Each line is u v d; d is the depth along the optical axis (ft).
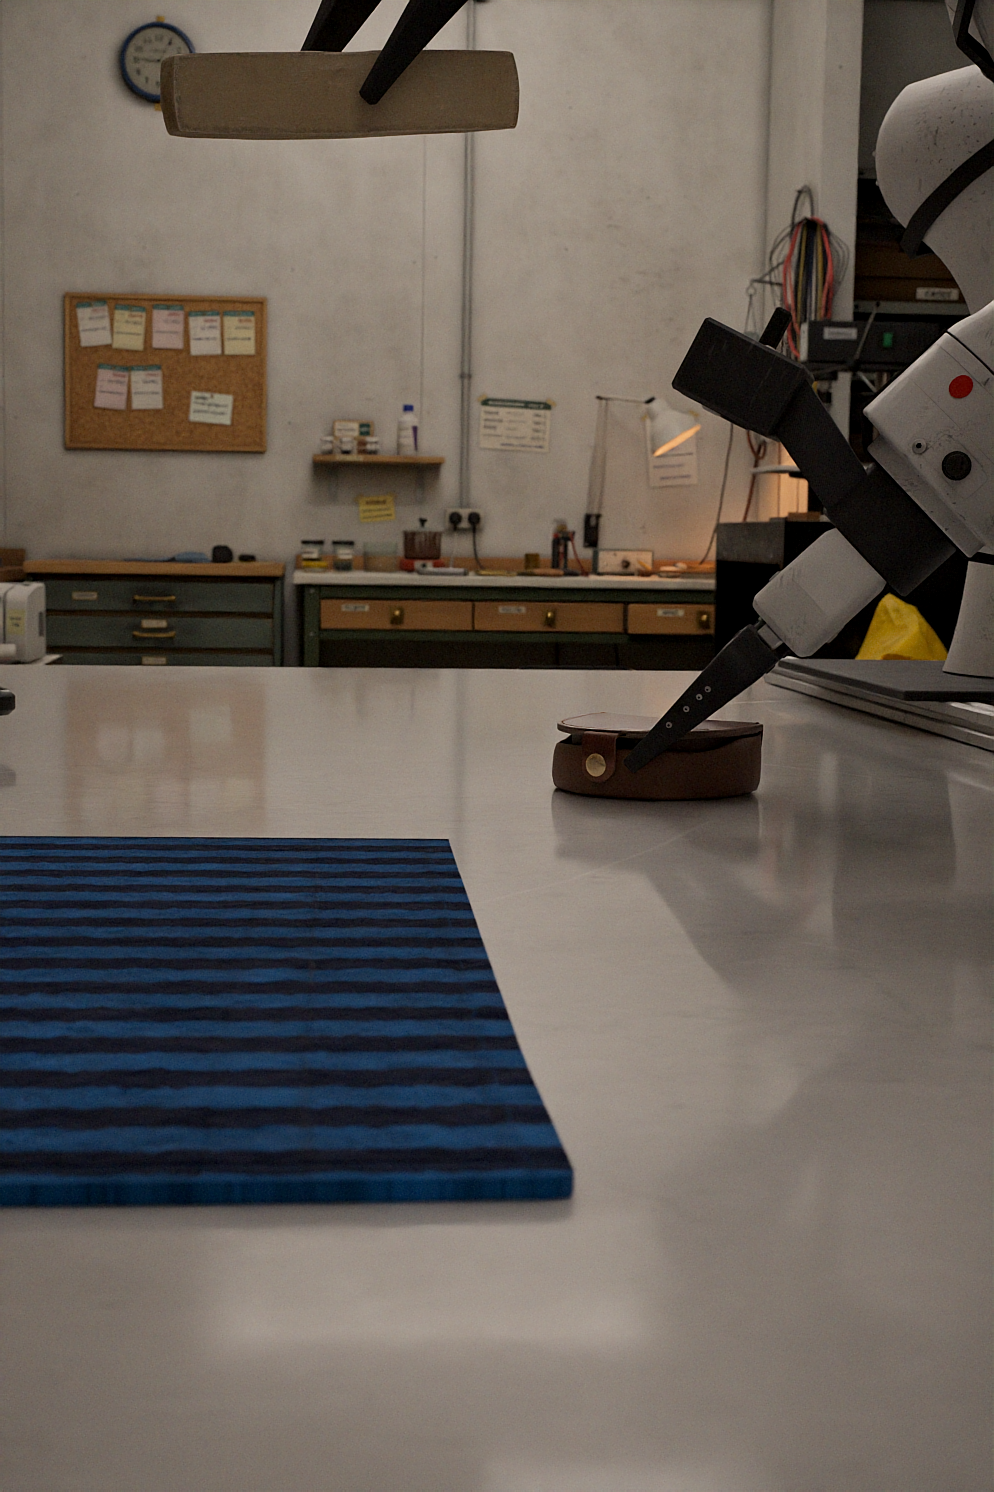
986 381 2.586
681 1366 0.881
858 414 19.121
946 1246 1.037
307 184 19.335
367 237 19.436
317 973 1.595
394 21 19.244
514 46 19.365
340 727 3.762
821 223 17.364
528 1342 0.905
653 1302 0.955
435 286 19.541
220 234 19.314
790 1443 0.808
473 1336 0.910
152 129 19.157
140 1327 0.915
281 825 2.490
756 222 19.743
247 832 2.427
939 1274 0.997
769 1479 0.777
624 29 19.437
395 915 1.843
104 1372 0.865
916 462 2.612
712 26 19.506
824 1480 0.776
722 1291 0.970
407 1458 0.789
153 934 1.738
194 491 19.551
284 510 19.644
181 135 2.410
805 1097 1.311
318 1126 1.183
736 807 2.728
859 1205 1.099
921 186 4.170
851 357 13.940
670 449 19.895
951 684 3.933
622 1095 1.308
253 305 19.373
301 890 1.964
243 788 2.843
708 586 17.796
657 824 2.553
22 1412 0.825
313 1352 0.890
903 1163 1.175
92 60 19.043
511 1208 1.085
